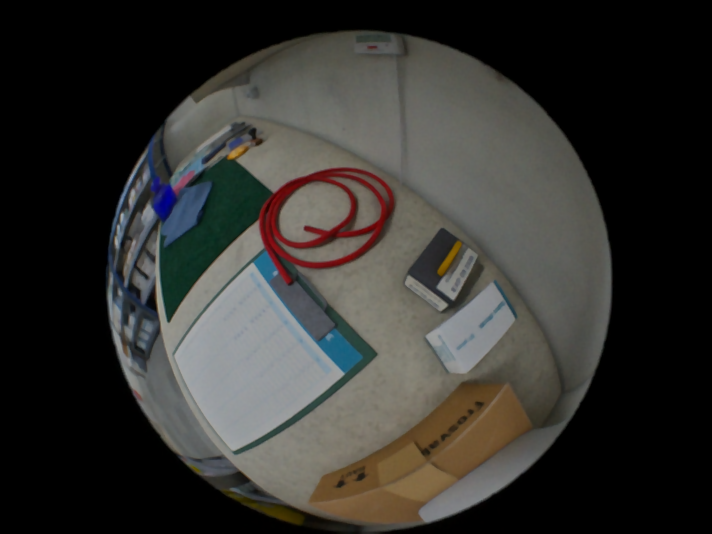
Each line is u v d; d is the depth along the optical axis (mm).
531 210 165
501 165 164
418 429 183
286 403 214
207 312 261
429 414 204
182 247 319
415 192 345
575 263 117
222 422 188
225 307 264
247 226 322
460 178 241
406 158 298
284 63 173
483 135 151
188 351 232
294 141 447
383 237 306
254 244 310
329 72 199
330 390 223
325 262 283
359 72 173
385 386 227
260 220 317
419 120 211
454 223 317
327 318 254
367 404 218
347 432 202
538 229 170
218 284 284
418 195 342
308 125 431
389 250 297
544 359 211
